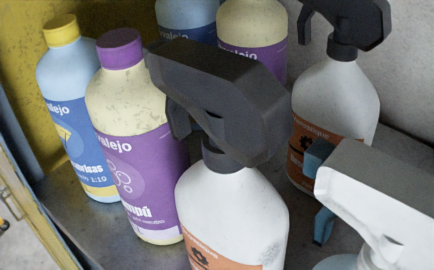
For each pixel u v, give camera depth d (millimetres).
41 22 475
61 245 690
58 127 411
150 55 238
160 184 366
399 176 169
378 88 552
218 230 279
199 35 476
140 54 306
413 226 166
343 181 185
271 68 433
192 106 244
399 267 188
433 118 504
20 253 2015
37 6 458
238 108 216
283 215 280
